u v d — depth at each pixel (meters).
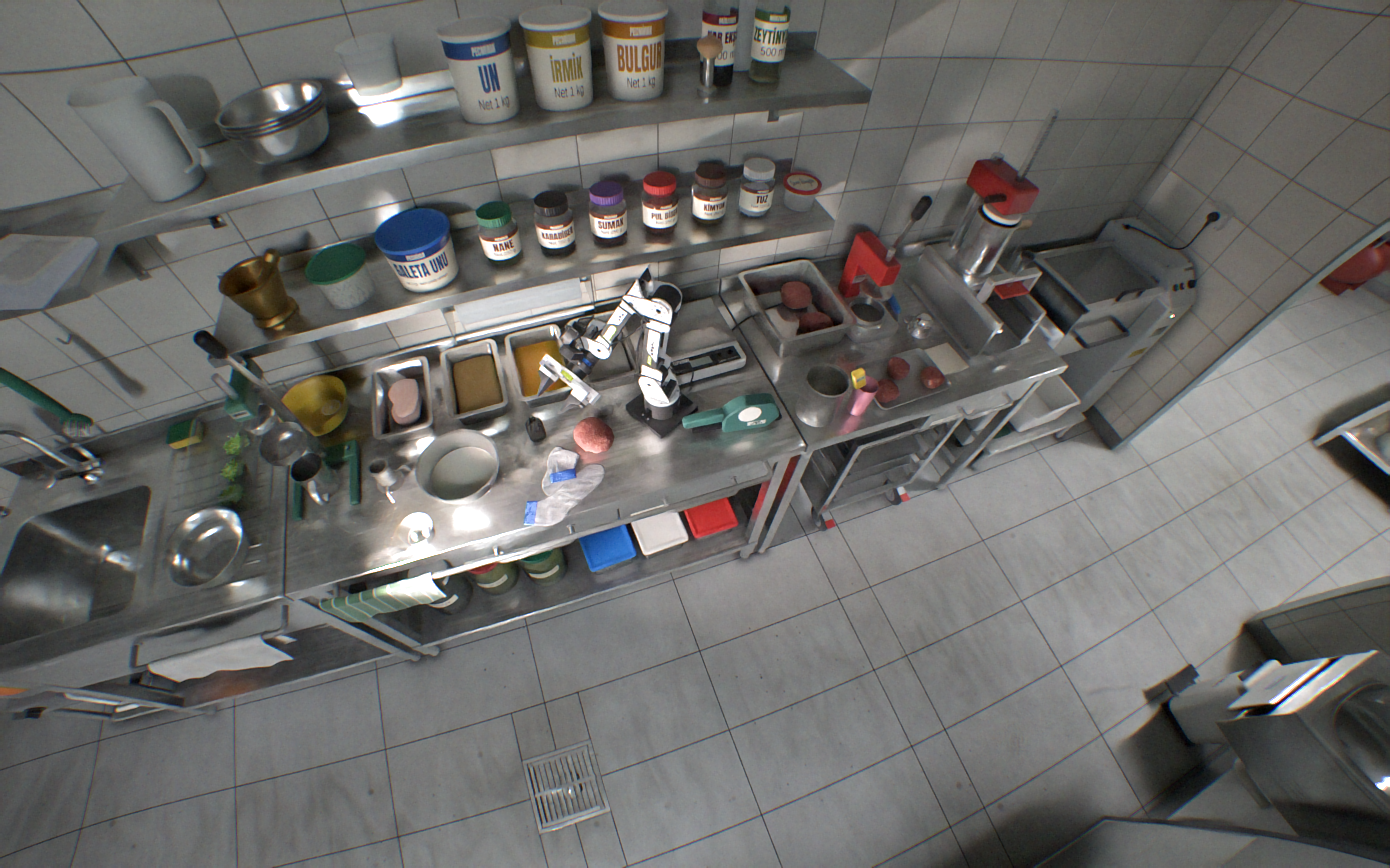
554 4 0.917
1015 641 1.975
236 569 1.110
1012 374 1.563
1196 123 1.706
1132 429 2.373
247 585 1.127
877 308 1.653
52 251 0.800
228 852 1.465
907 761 1.737
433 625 1.788
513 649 1.924
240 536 1.114
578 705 1.825
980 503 2.323
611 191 1.117
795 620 2.019
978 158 1.597
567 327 1.341
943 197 1.700
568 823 1.611
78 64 0.705
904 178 1.578
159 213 0.742
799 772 1.719
